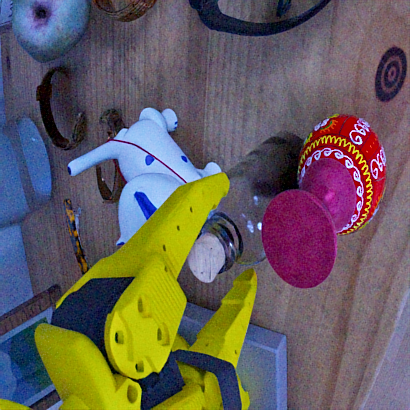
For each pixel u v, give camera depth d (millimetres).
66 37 260
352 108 193
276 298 266
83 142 350
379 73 178
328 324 245
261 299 274
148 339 101
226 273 288
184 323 309
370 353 230
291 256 132
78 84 329
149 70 273
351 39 182
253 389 283
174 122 267
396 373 1163
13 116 431
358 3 173
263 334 274
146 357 102
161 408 104
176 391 115
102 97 314
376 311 219
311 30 194
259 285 271
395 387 1179
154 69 269
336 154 154
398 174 187
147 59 271
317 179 150
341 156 152
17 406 89
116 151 241
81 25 269
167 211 138
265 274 265
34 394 480
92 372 89
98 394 90
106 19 283
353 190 148
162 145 239
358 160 151
